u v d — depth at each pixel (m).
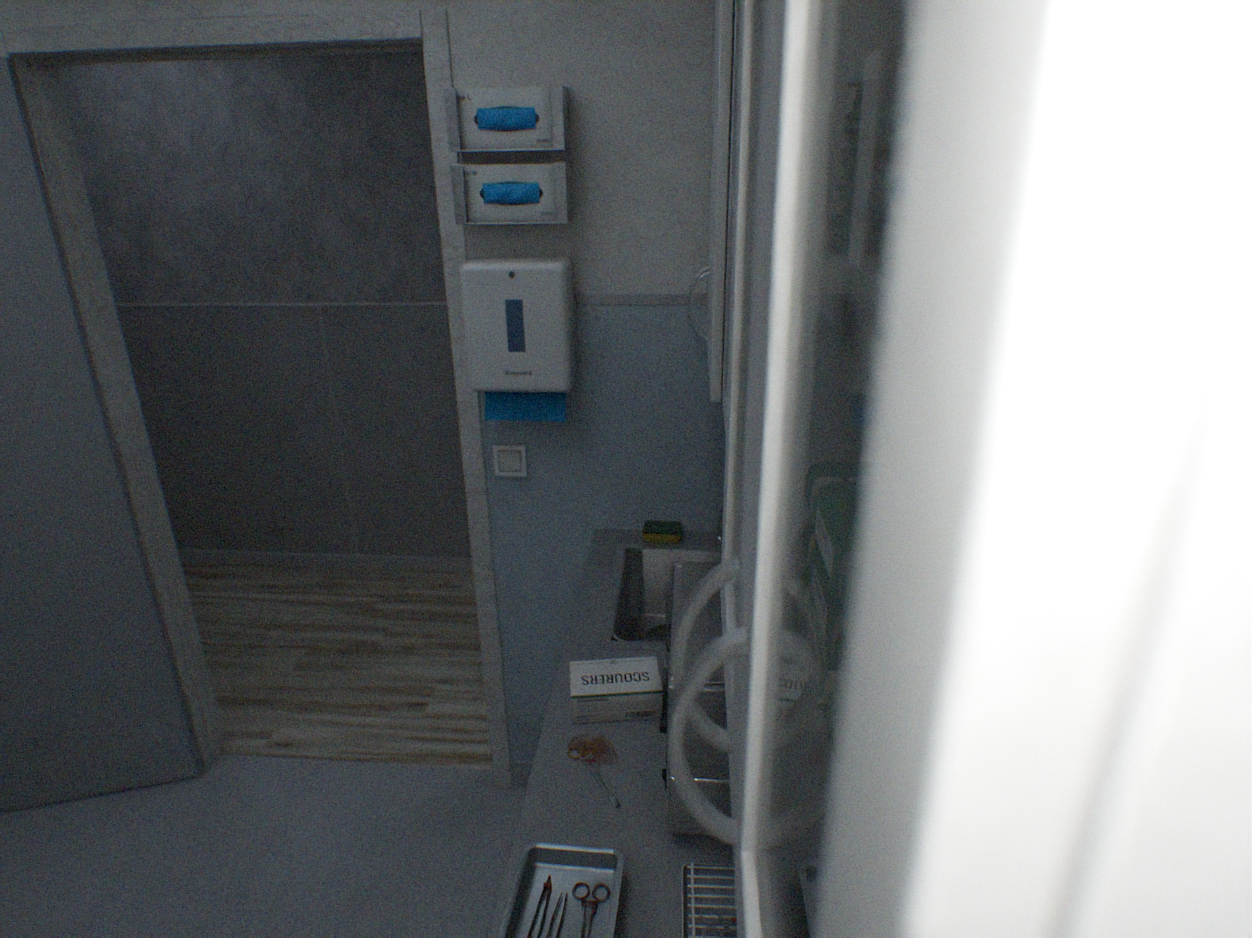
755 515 0.372
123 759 2.440
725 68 1.137
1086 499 0.081
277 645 3.208
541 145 1.711
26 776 2.379
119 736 2.410
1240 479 0.077
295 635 3.272
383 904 2.101
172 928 2.042
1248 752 0.089
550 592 2.207
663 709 1.437
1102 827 0.096
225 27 1.728
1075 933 0.103
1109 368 0.076
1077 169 0.069
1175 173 0.069
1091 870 0.099
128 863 2.231
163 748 2.462
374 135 3.051
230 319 3.377
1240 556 0.080
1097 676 0.088
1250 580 0.081
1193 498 0.080
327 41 1.722
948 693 0.093
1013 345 0.077
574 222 1.832
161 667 2.366
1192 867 0.095
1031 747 0.093
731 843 0.439
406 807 2.410
